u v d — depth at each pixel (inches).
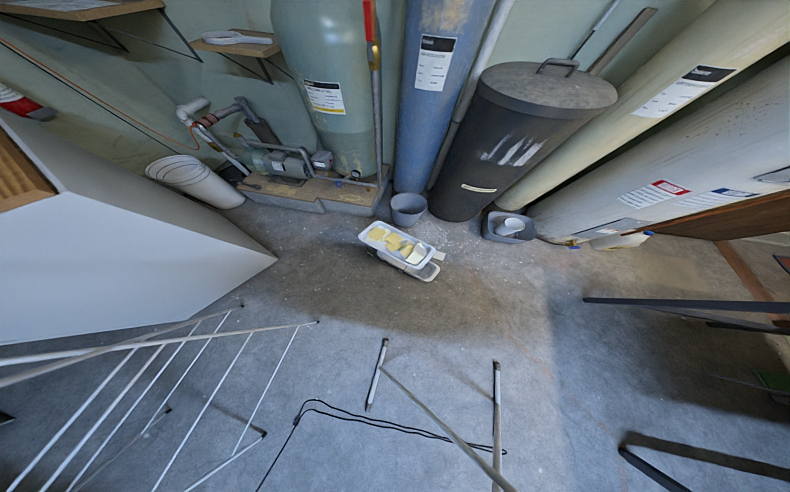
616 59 23.56
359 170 39.29
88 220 15.83
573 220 38.30
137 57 34.94
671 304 27.69
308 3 17.22
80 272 18.10
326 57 20.35
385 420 28.78
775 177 20.14
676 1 18.84
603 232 37.08
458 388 31.25
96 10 21.89
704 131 21.77
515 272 42.90
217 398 29.24
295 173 38.87
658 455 28.09
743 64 16.61
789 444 29.41
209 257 27.73
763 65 21.80
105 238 17.52
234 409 28.67
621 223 33.23
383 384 31.08
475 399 30.59
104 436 26.58
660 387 32.58
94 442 26.24
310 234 45.81
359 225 47.88
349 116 27.30
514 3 20.84
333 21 18.12
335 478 25.49
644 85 20.01
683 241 49.87
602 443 28.51
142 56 34.58
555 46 23.45
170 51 32.78
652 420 30.19
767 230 42.10
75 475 24.63
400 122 29.29
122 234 18.21
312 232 46.14
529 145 23.30
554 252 46.23
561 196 39.80
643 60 23.20
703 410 31.17
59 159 17.98
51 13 21.15
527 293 40.41
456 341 34.92
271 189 43.56
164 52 33.14
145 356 31.63
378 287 39.64
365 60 21.79
